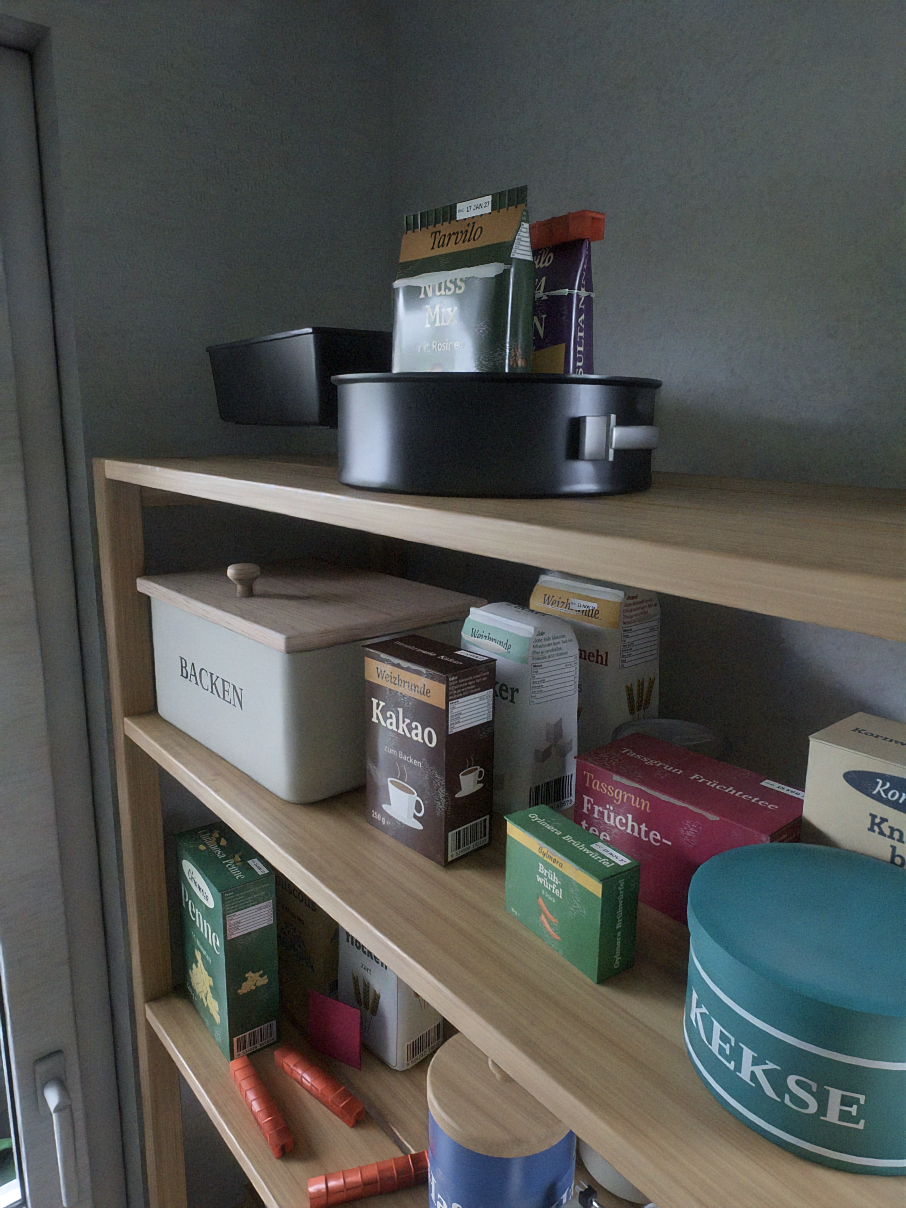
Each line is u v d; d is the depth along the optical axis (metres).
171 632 0.750
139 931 0.864
